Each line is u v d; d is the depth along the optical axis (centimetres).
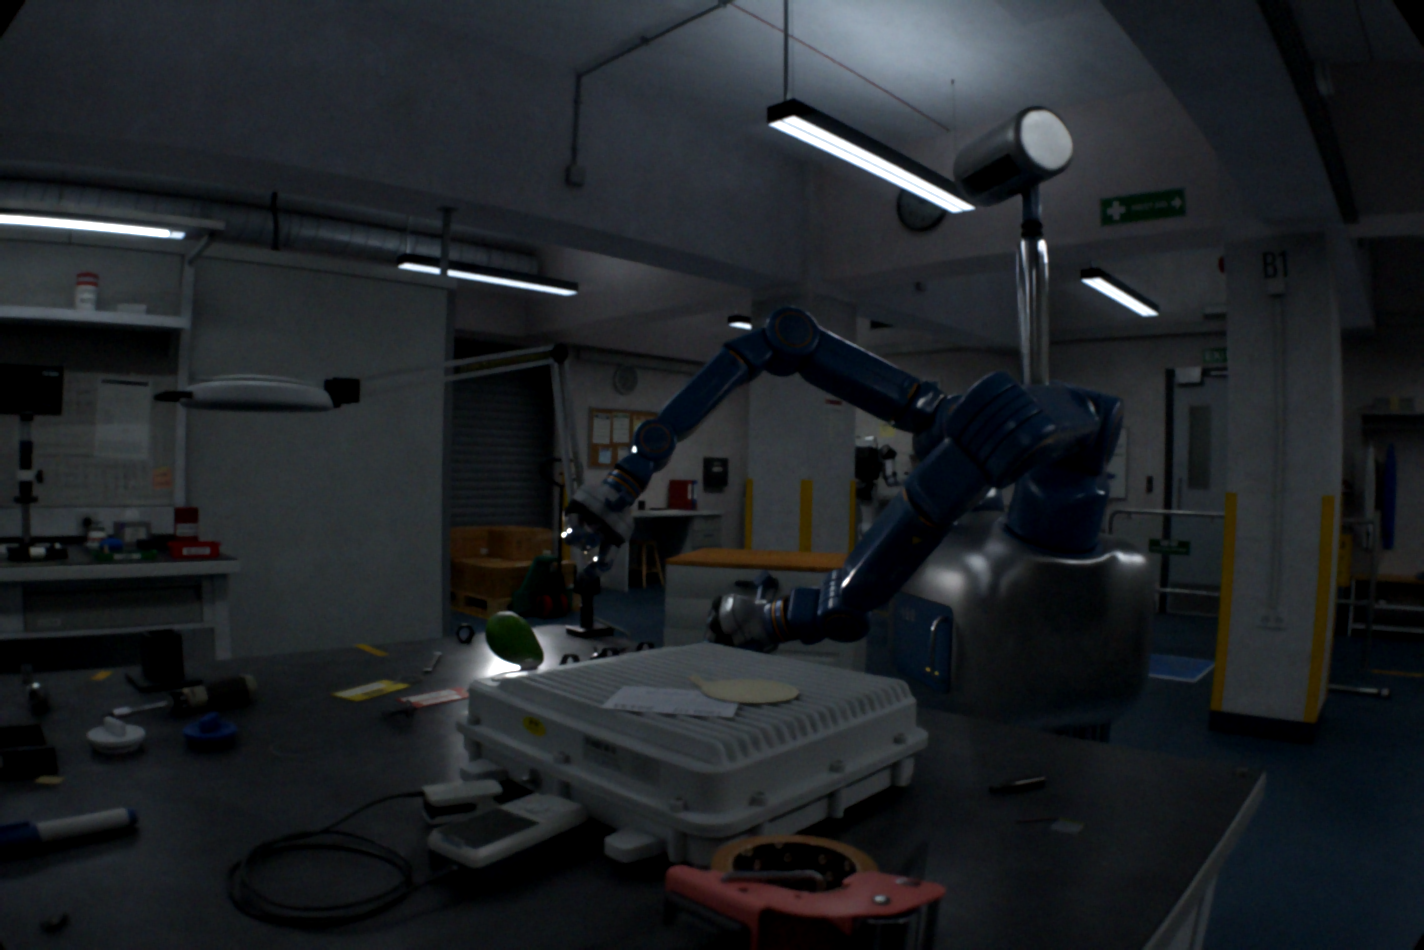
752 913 42.1
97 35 244.1
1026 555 113.8
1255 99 219.4
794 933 43.6
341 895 51.7
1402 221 304.0
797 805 62.2
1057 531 113.2
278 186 331.6
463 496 796.8
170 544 236.1
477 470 807.6
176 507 271.1
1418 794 243.7
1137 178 389.8
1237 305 346.7
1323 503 320.4
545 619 648.4
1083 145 409.4
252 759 75.8
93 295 255.1
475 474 806.4
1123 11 185.0
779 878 45.2
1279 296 331.0
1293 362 329.2
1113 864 57.8
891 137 481.0
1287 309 329.9
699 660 85.2
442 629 380.9
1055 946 47.0
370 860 57.5
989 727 95.2
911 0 324.6
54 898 42.9
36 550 206.2
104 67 248.7
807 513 529.7
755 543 559.9
